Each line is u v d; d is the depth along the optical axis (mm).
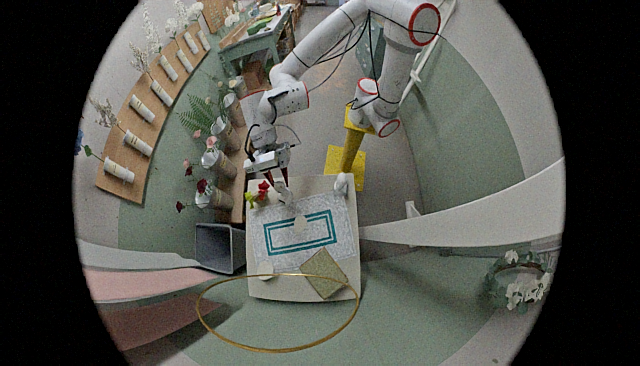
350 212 536
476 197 565
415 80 781
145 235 333
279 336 274
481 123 441
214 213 1026
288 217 534
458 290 280
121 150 171
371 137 1454
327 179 570
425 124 1078
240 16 867
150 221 384
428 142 1081
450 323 166
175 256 534
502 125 270
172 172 579
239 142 1117
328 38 270
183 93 562
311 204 543
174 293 295
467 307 174
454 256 620
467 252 567
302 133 1485
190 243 697
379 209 1266
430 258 785
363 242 1199
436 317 222
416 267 707
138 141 265
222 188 1065
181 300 227
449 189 856
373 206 1275
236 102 976
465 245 134
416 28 138
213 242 932
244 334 250
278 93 311
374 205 1277
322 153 1418
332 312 415
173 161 583
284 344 242
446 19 278
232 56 884
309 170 1377
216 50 755
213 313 300
